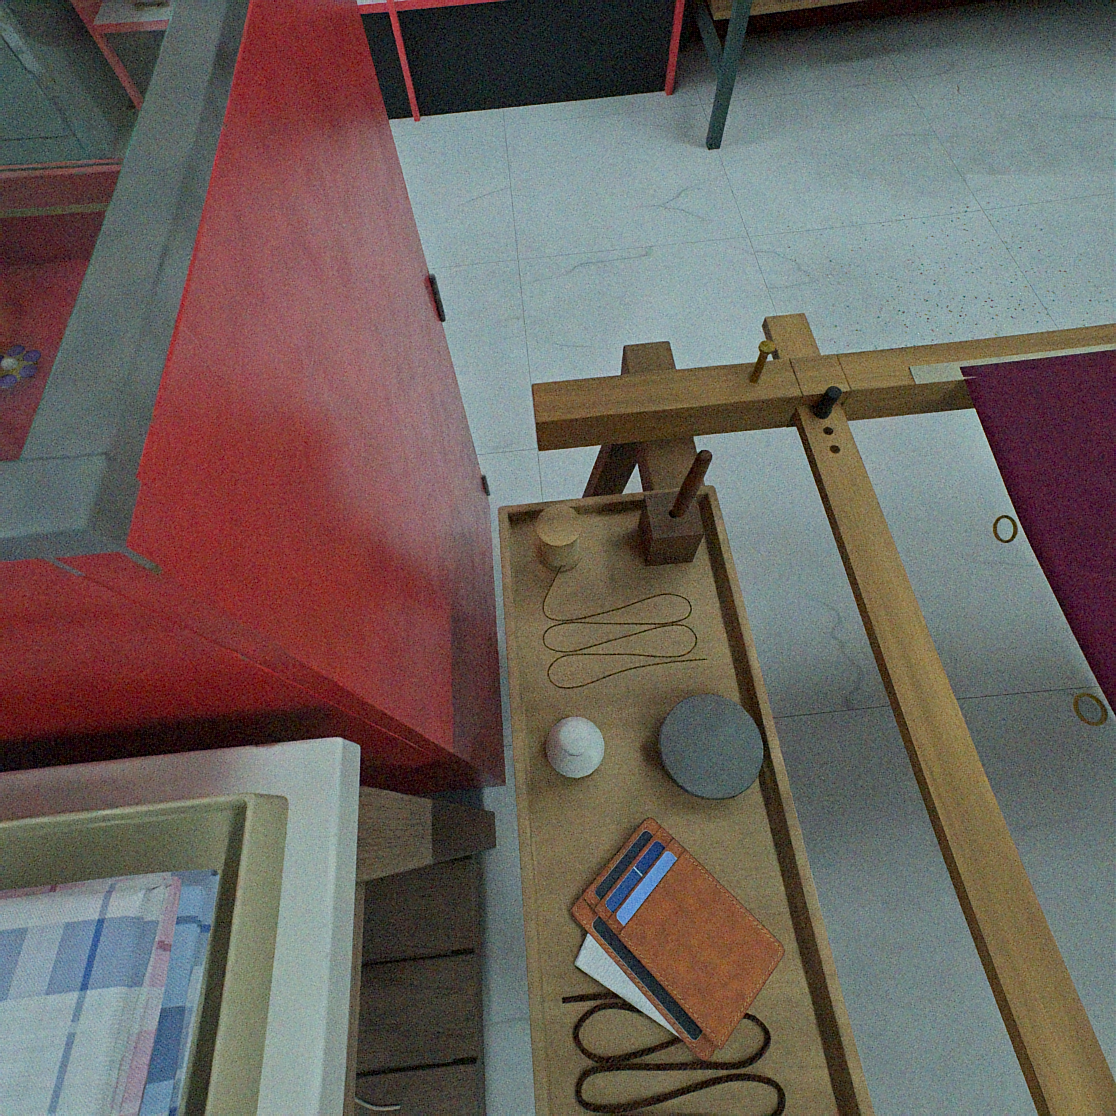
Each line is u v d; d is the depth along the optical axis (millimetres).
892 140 1609
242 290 200
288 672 232
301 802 238
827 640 1022
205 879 219
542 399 507
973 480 1145
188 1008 204
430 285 621
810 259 1429
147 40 1561
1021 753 930
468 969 689
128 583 147
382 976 690
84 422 134
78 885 211
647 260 1452
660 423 515
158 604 161
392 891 727
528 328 1370
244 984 195
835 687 987
